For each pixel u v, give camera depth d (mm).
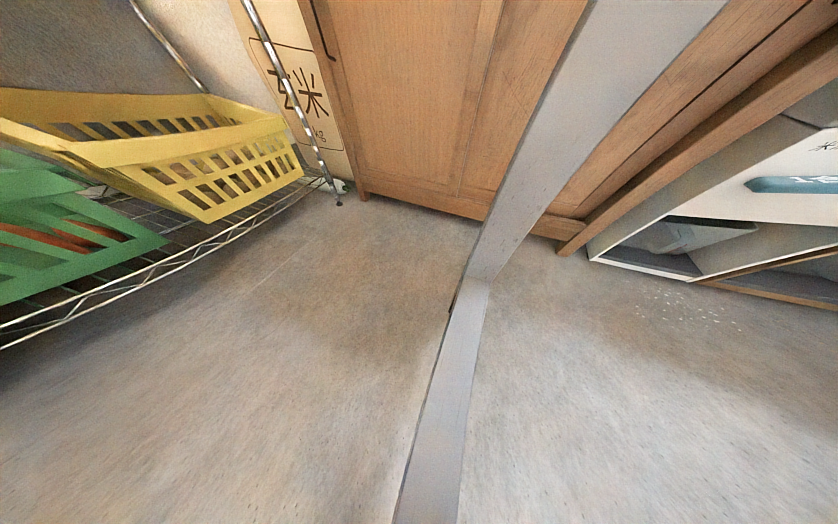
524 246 661
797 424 405
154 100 578
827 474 376
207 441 369
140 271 415
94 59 588
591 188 495
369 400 387
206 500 334
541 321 489
